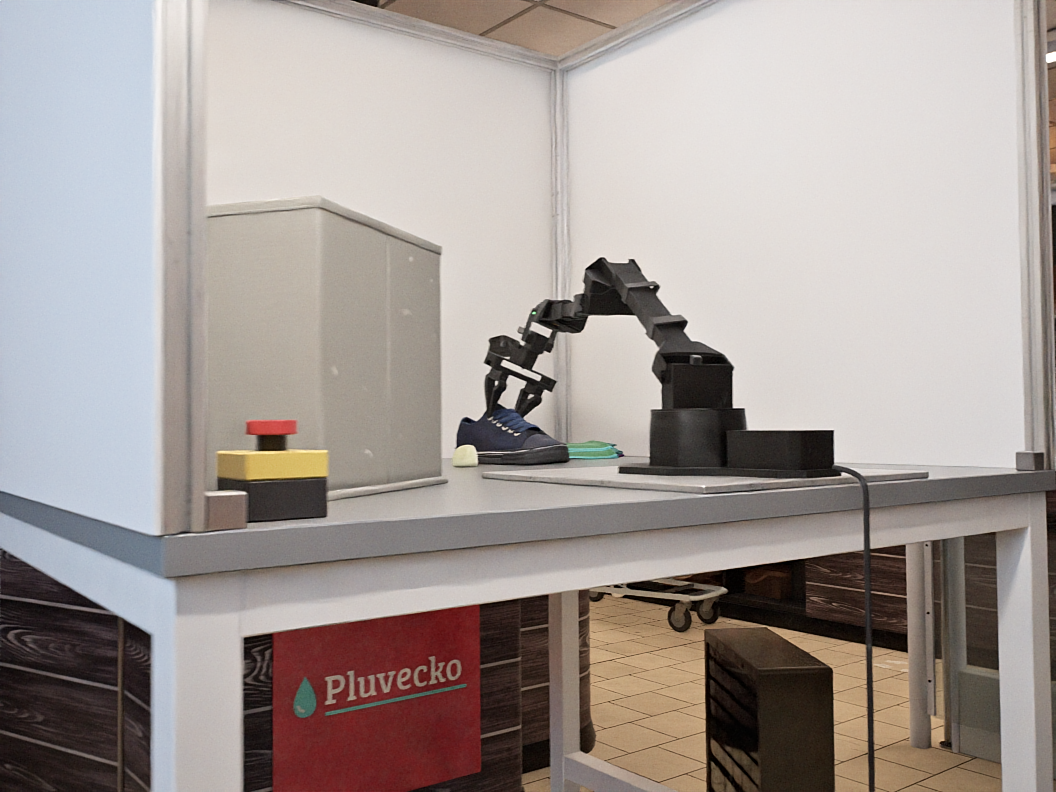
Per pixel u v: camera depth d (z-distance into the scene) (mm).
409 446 1155
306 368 969
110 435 767
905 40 1624
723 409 1240
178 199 690
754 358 1873
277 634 2043
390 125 2082
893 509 1200
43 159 988
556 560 890
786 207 1816
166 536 678
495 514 840
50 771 2316
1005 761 1417
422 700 2252
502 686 2395
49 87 968
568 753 2239
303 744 2071
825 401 1743
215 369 1002
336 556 752
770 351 1842
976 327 1521
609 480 1128
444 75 2166
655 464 1269
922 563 2941
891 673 3796
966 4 1539
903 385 1620
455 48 2185
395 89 2092
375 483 1075
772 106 1844
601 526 910
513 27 5176
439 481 1218
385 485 1082
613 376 2195
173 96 689
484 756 2357
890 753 2888
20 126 1093
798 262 1793
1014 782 1406
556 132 2321
